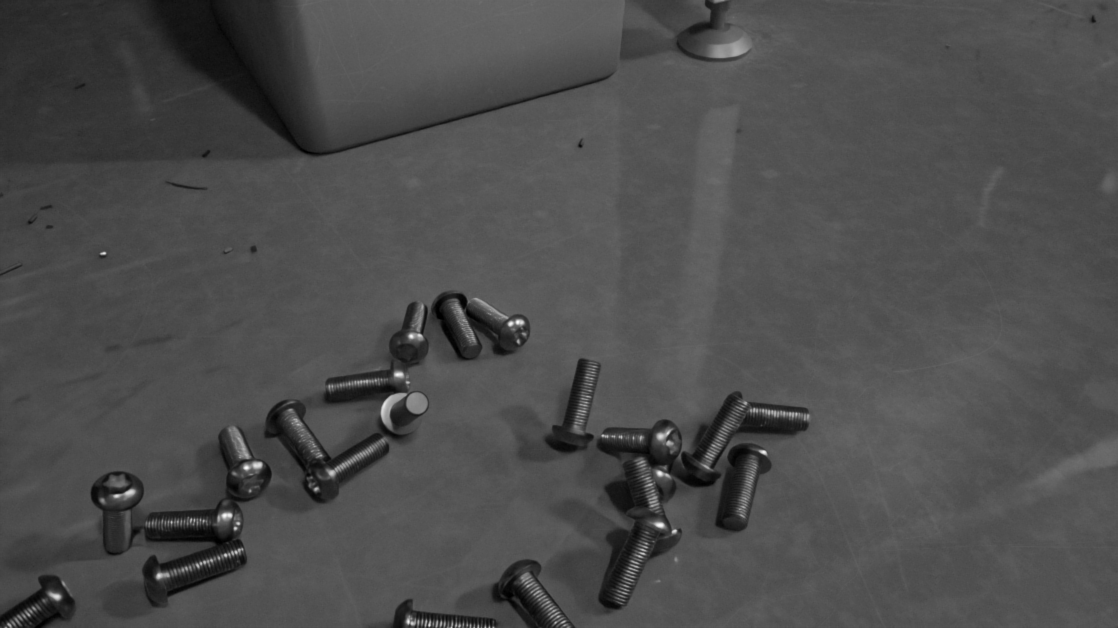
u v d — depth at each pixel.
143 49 0.827
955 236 0.635
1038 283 0.600
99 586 0.448
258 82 0.766
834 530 0.469
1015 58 0.808
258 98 0.767
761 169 0.692
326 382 0.523
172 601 0.442
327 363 0.552
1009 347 0.559
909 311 0.582
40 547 0.464
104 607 0.440
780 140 0.719
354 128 0.701
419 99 0.712
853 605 0.439
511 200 0.666
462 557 0.458
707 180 0.682
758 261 0.617
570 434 0.490
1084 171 0.688
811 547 0.462
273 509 0.479
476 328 0.573
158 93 0.773
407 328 0.548
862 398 0.531
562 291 0.597
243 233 0.641
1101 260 0.616
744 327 0.573
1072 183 0.678
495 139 0.722
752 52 0.818
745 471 0.474
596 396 0.533
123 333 0.571
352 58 0.668
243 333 0.571
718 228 0.642
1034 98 0.761
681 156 0.705
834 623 0.433
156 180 0.685
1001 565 0.454
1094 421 0.518
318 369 0.549
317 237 0.637
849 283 0.601
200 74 0.795
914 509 0.477
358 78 0.679
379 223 0.648
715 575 0.451
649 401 0.530
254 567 0.455
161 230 0.643
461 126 0.736
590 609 0.438
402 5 0.661
